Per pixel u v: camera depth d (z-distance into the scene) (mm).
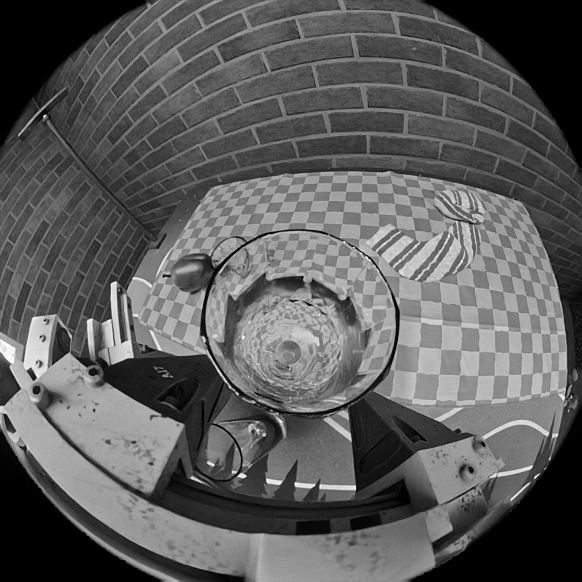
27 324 389
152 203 881
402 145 410
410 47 141
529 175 218
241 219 475
